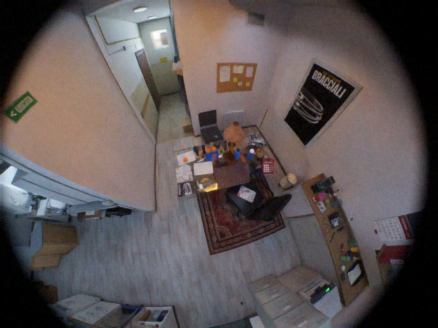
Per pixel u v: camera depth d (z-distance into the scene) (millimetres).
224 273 1532
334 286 658
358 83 638
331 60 820
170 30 2473
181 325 1006
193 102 2187
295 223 1650
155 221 2003
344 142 1028
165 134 3205
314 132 1474
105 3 464
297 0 607
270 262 1574
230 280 1463
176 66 1755
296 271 1310
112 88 1264
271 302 831
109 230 1832
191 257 1683
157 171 2580
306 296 749
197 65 1572
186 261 1644
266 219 1067
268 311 711
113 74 1240
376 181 667
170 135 3175
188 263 1627
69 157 611
